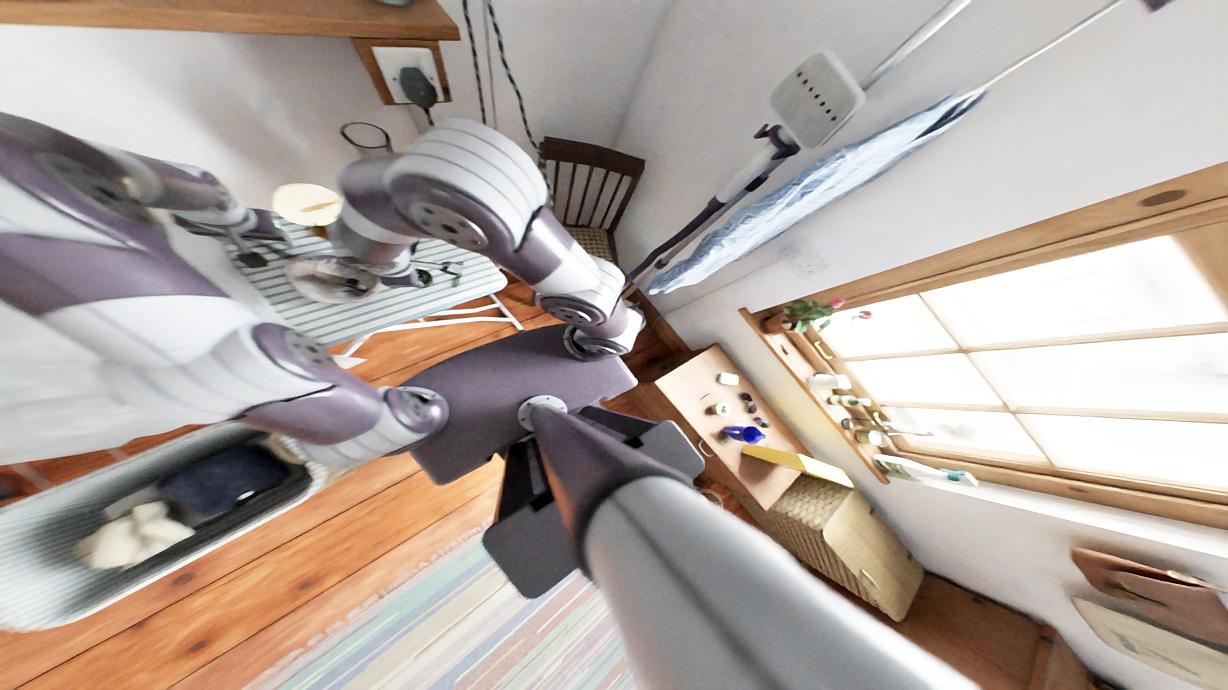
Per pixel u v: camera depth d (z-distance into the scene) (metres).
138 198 0.216
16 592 0.493
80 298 0.165
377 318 0.575
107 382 0.180
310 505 1.074
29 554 0.529
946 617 1.188
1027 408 0.782
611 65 0.768
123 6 0.297
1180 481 0.670
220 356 0.201
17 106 0.402
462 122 0.176
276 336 0.228
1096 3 0.367
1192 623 0.656
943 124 0.452
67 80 0.401
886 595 1.153
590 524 0.088
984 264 0.641
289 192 0.468
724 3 0.617
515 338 0.539
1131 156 0.413
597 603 1.316
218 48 0.436
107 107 0.440
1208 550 0.628
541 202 0.228
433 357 1.333
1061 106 0.426
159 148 0.510
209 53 0.436
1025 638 1.046
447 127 0.175
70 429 0.413
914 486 1.103
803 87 0.373
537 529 0.235
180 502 0.587
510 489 0.294
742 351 1.326
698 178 0.925
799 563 1.742
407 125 0.670
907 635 1.191
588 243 1.194
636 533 0.070
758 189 0.813
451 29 0.436
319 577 1.037
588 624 1.283
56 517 0.572
